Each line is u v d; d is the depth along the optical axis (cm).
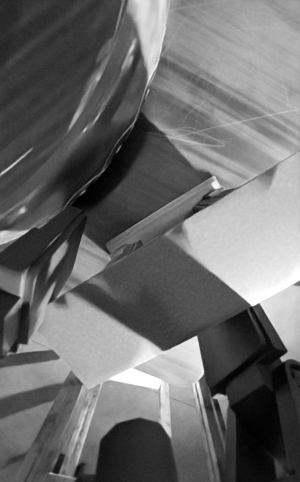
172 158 14.9
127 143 14.7
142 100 9.9
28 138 10.2
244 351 5.7
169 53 13.3
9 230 9.6
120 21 8.5
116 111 8.3
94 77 9.2
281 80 13.6
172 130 14.4
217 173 15.1
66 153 8.1
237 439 5.0
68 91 9.6
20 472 24.7
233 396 5.7
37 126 10.1
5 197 10.3
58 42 9.2
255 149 14.6
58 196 9.4
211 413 39.1
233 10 12.7
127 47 7.3
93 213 15.8
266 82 13.6
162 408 76.4
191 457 123.5
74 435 60.8
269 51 13.2
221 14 12.8
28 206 8.8
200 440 120.0
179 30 13.0
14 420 118.6
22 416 117.7
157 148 14.7
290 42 13.1
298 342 103.8
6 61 9.4
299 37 13.0
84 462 125.9
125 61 7.4
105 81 7.5
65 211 6.4
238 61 13.4
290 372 5.2
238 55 13.3
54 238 5.0
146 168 15.0
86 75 9.4
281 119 14.2
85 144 8.2
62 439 30.2
